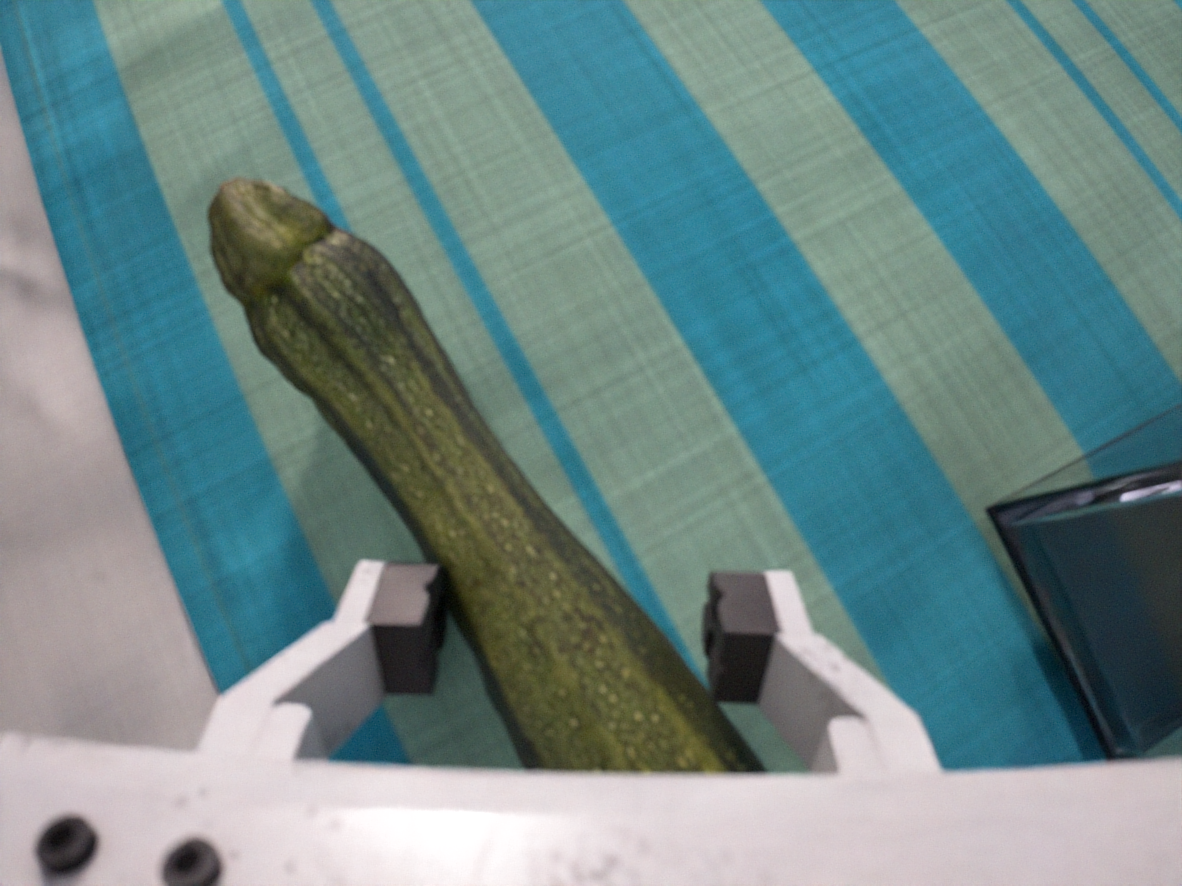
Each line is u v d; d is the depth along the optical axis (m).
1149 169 0.183
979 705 0.148
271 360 0.140
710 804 0.077
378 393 0.132
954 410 0.164
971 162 0.181
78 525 0.152
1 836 0.068
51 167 0.173
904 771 0.088
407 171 0.175
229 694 0.096
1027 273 0.173
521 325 0.166
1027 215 0.178
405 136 0.177
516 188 0.174
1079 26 0.195
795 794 0.078
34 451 0.156
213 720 0.092
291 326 0.131
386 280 0.137
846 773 0.088
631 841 0.073
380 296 0.135
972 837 0.072
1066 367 0.168
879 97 0.185
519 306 0.167
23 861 0.066
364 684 0.113
